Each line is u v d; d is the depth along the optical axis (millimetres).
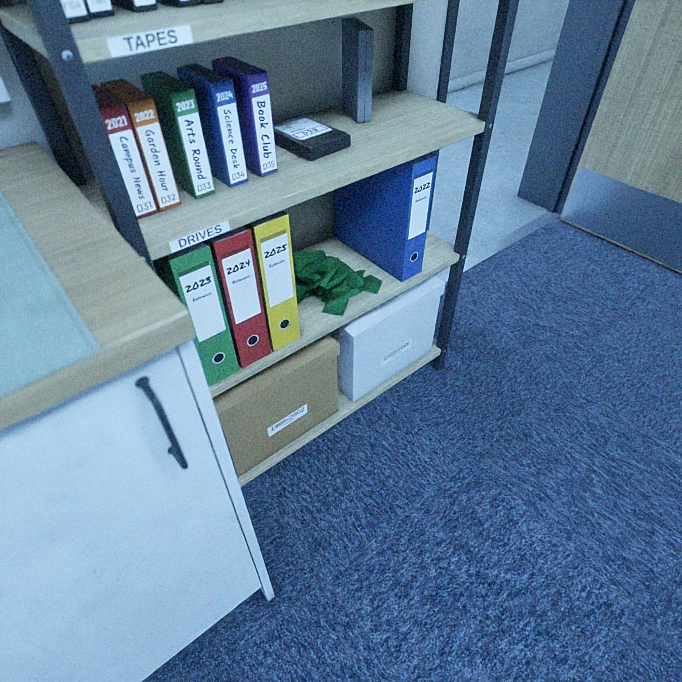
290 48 986
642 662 998
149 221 746
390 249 1158
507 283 1922
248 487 1295
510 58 3863
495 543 1178
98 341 438
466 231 1216
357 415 1462
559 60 1986
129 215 643
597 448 1368
